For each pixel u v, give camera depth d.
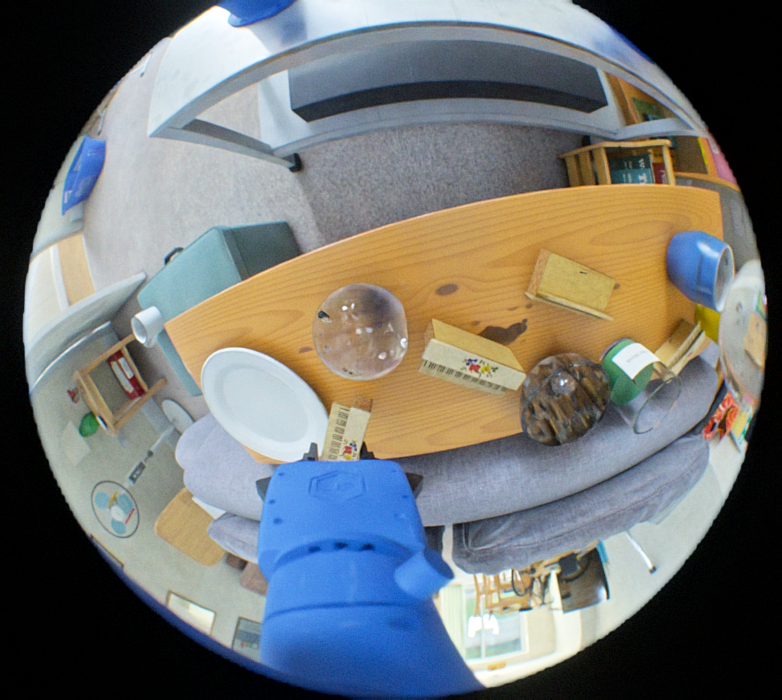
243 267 0.518
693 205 0.141
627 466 0.256
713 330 0.161
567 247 0.198
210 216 0.791
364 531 0.100
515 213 0.192
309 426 0.303
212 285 0.496
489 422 0.293
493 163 0.677
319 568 0.064
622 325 0.225
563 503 0.284
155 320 0.515
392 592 0.057
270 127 0.482
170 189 0.728
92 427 0.655
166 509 0.894
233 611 0.940
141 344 1.118
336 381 0.279
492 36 0.151
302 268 0.226
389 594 0.055
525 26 0.114
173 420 1.301
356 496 0.132
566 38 0.108
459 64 0.328
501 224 0.197
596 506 0.242
